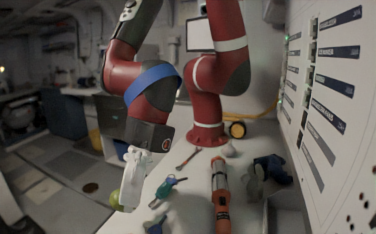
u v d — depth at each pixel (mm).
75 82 2585
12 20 1654
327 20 203
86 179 1782
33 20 2011
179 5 1713
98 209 1399
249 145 786
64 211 1320
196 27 740
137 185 281
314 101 263
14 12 1445
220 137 817
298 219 377
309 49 263
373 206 88
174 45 1792
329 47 204
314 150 240
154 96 331
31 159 2040
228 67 524
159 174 605
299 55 363
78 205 1414
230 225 358
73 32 2278
